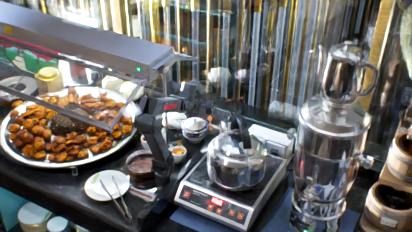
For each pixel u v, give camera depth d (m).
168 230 1.832
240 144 1.796
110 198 1.863
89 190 1.903
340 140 1.495
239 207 1.799
